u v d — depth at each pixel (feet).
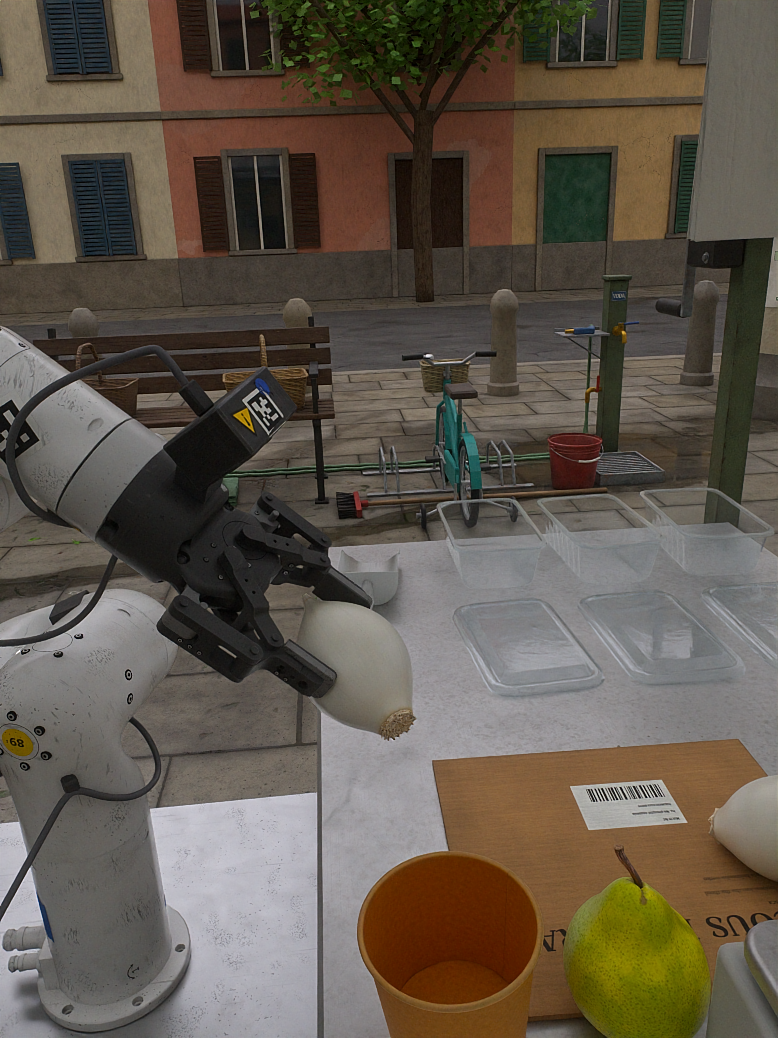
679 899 1.741
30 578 10.562
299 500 13.235
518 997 1.302
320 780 2.192
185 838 2.731
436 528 11.770
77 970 2.073
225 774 6.570
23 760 1.823
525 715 2.441
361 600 1.758
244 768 6.635
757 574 3.339
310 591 9.862
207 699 7.645
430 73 42.808
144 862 2.083
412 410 19.474
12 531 12.316
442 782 2.137
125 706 1.954
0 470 1.541
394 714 1.568
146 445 1.555
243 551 1.642
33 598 9.964
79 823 1.916
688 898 1.743
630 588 3.257
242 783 6.455
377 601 3.183
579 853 1.879
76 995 2.110
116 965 2.082
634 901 1.380
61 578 10.525
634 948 1.366
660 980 1.345
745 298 3.832
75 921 2.012
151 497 1.514
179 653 8.511
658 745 2.254
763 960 1.161
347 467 14.774
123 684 1.949
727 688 2.541
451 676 2.669
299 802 2.883
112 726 1.896
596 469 13.781
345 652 1.581
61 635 1.943
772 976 1.136
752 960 1.172
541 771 2.165
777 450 15.008
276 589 9.954
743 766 2.154
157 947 2.174
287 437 17.354
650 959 1.358
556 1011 1.504
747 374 3.961
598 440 13.263
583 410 18.792
